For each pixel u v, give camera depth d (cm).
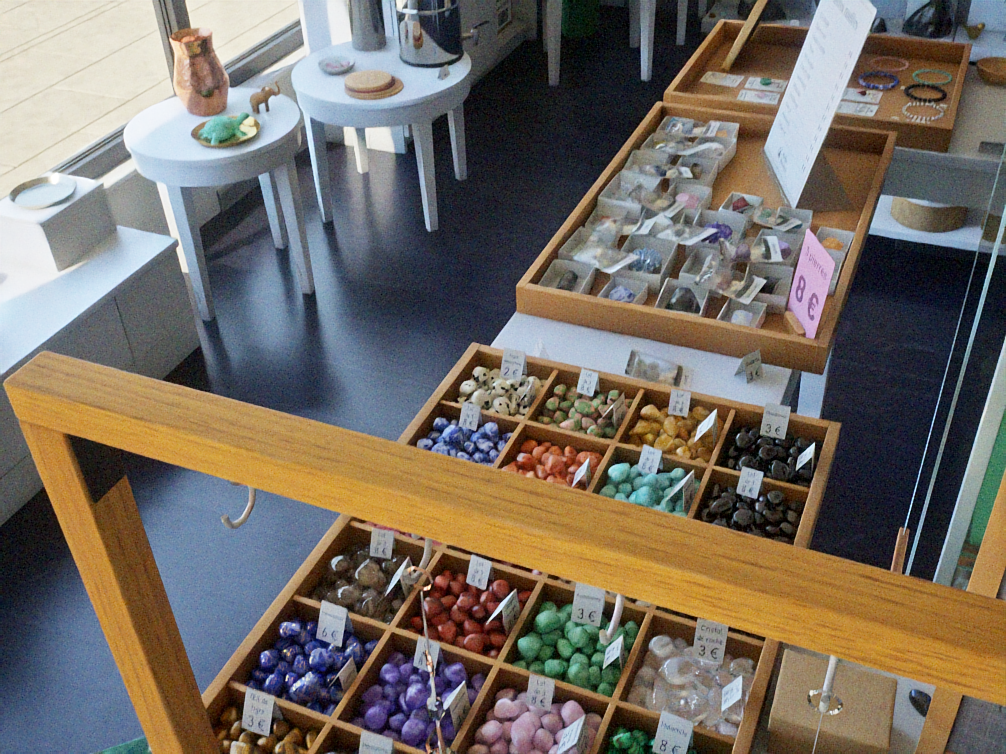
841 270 144.1
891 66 199.5
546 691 88.1
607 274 145.7
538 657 93.1
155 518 225.5
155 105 281.8
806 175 154.3
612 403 120.5
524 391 122.6
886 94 189.5
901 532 205.2
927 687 91.9
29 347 223.0
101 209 255.0
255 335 278.3
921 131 171.4
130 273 245.2
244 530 221.6
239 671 91.8
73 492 50.6
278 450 43.1
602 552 38.2
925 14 405.7
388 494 41.2
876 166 167.7
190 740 63.3
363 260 306.3
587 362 131.0
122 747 181.2
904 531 203.8
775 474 108.0
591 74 409.6
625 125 371.6
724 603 37.2
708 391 125.5
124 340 248.8
